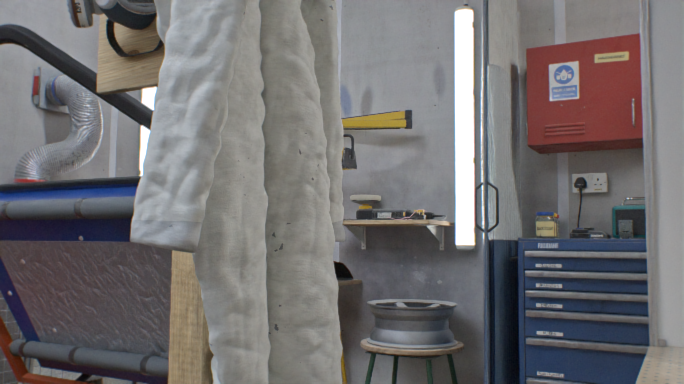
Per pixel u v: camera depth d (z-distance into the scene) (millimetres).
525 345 2591
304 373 986
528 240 2617
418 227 3307
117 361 1870
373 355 2881
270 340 996
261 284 949
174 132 861
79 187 1808
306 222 1015
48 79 3325
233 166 906
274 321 993
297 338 991
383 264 3385
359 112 3525
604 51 2688
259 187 961
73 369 2089
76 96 3217
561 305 2534
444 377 3180
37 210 1719
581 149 2890
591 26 2973
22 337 2984
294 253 1002
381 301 3097
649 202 1750
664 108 1765
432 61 3340
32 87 3276
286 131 1021
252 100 953
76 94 3219
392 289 3350
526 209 3051
